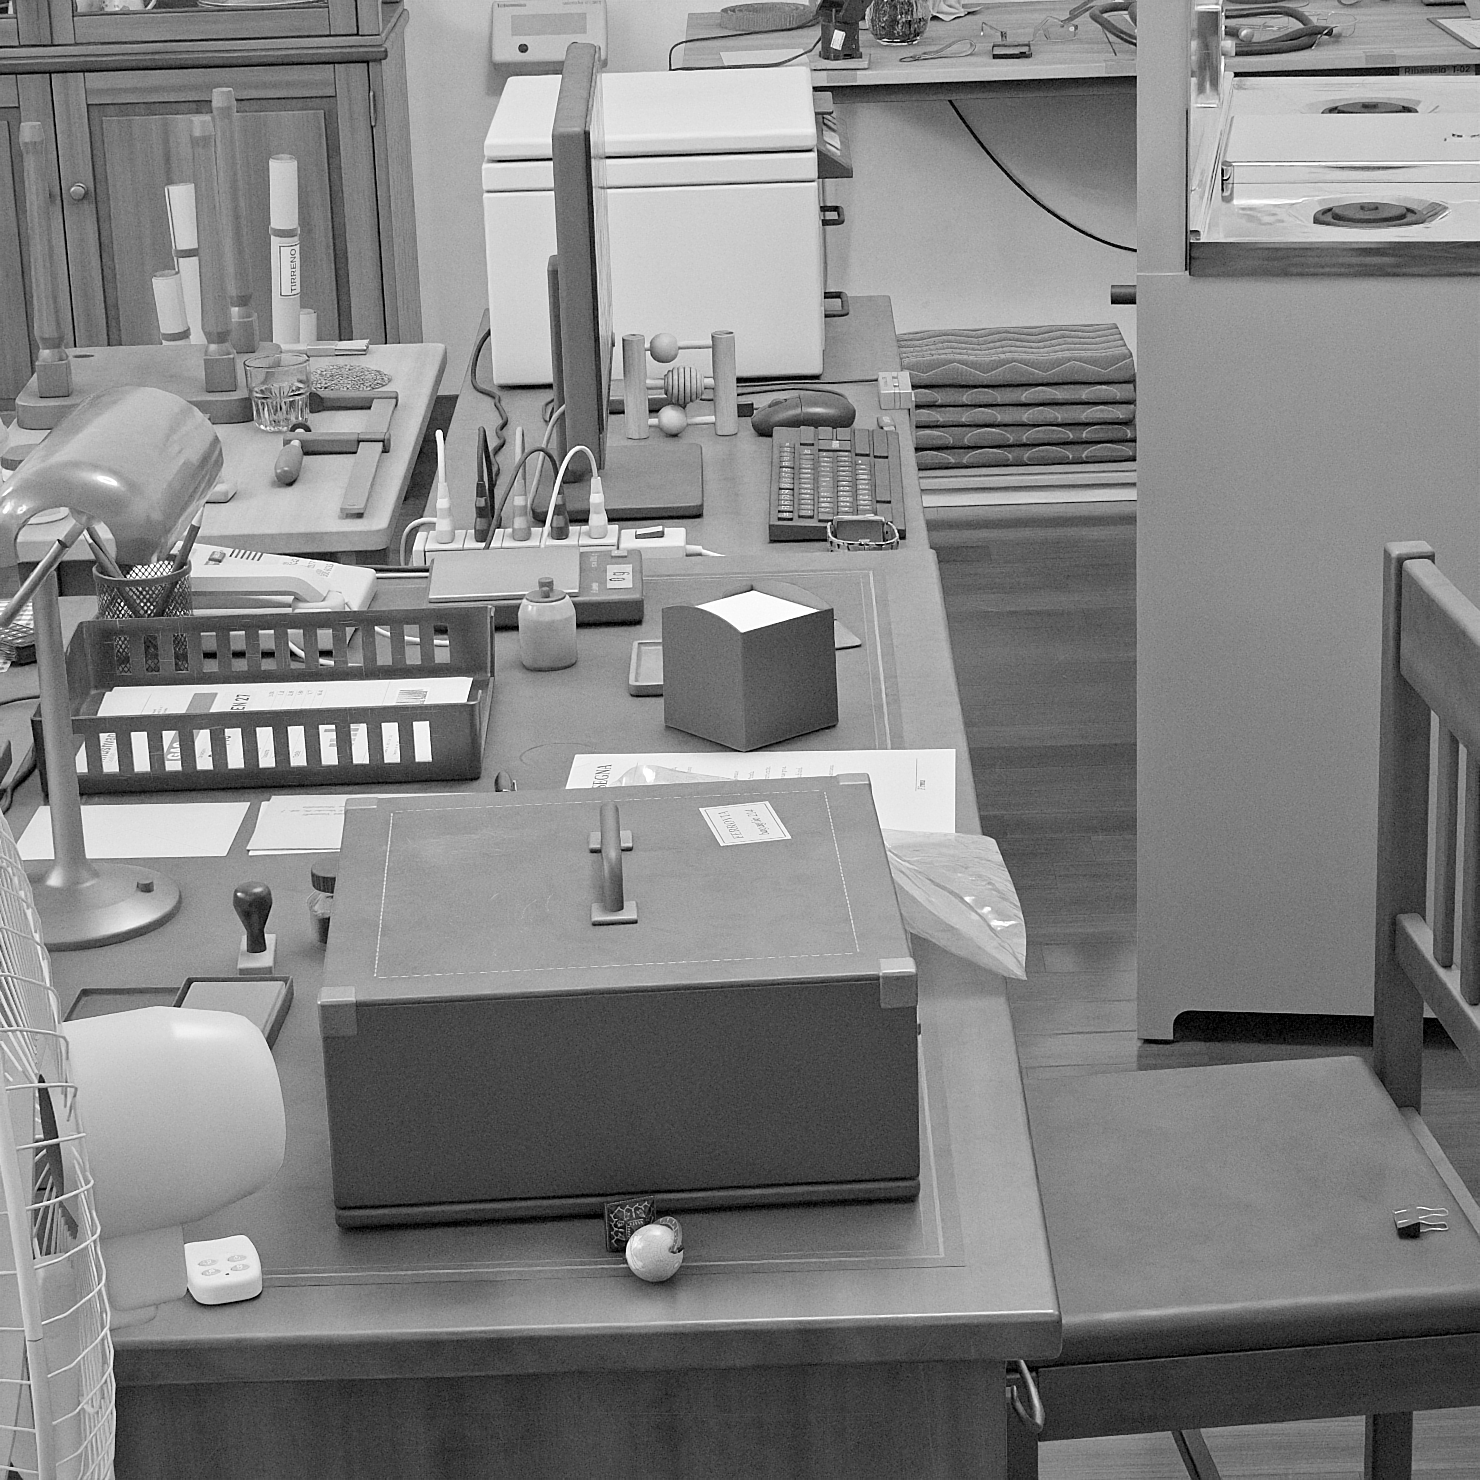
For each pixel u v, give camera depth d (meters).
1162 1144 2.972
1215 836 4.211
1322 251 3.977
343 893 2.326
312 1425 2.146
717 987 2.176
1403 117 4.547
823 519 3.685
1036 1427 2.342
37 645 2.646
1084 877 4.801
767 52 6.255
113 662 3.171
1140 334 4.040
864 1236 2.190
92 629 3.163
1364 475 4.052
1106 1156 2.955
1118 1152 2.961
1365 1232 2.818
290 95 6.348
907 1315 2.100
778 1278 2.145
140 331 6.481
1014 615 5.851
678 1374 2.135
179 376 4.293
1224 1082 3.077
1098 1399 2.731
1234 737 4.170
